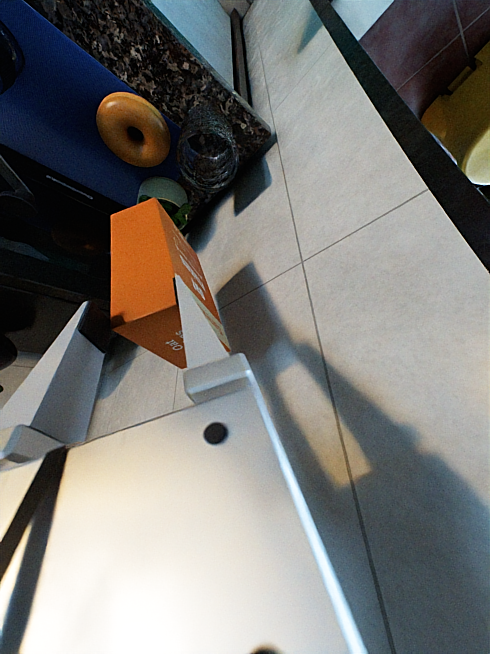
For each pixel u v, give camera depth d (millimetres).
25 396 104
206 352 103
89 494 65
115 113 355
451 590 134
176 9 518
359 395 192
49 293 372
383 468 167
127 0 302
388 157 252
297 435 218
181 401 366
